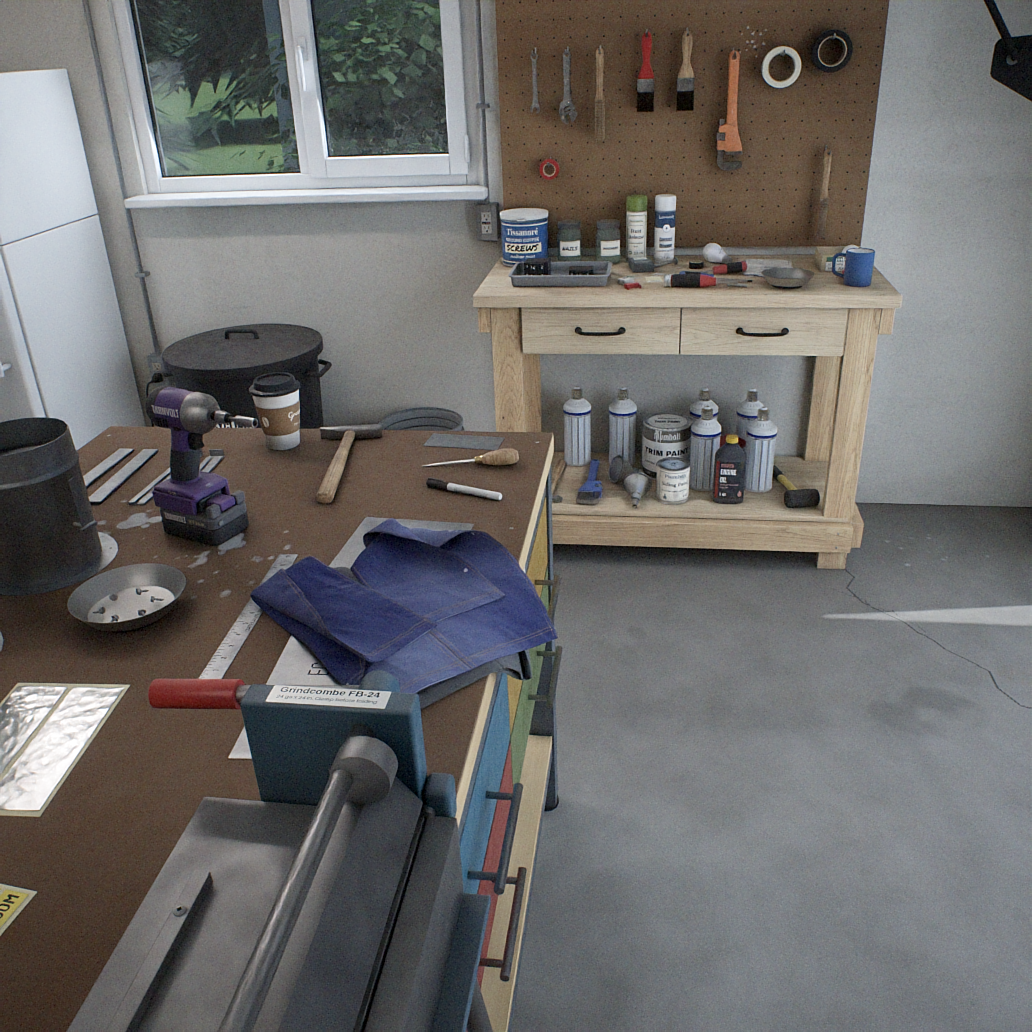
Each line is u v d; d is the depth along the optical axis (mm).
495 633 1164
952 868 1940
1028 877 1909
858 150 2884
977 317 3090
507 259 3045
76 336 3180
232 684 818
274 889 724
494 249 3206
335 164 3148
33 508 1277
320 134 3109
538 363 3311
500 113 2977
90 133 3204
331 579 1253
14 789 953
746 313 2678
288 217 3250
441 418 3452
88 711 1064
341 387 3521
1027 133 2818
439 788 785
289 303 3395
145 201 3189
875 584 2945
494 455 1622
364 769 706
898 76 2797
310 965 602
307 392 3180
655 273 2894
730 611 2841
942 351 3157
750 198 2993
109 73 3103
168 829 899
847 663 2586
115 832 898
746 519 2997
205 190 3269
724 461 2991
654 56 2841
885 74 2799
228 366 2981
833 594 2903
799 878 1937
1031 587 2892
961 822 2052
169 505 1417
